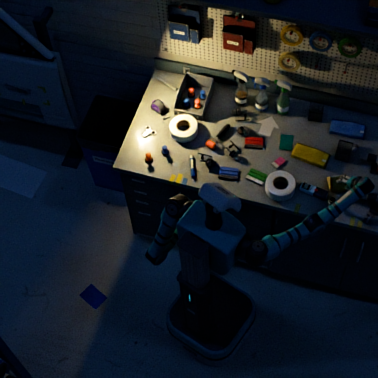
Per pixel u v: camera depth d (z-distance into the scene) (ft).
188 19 12.192
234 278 14.542
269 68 12.689
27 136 16.963
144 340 14.022
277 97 13.156
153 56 13.591
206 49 12.835
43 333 14.290
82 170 16.294
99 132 15.514
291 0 10.732
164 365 13.713
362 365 13.314
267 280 14.448
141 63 13.894
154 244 11.609
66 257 15.156
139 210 13.822
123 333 14.139
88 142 14.357
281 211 12.003
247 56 12.621
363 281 13.180
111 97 14.875
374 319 13.775
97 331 14.211
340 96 12.671
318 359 13.471
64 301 14.623
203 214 10.770
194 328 12.760
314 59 12.093
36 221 15.695
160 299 14.453
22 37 12.715
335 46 11.655
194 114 12.937
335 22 10.413
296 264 13.506
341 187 11.894
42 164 16.489
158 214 13.696
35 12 13.620
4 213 15.882
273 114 12.958
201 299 11.437
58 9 13.325
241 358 13.639
